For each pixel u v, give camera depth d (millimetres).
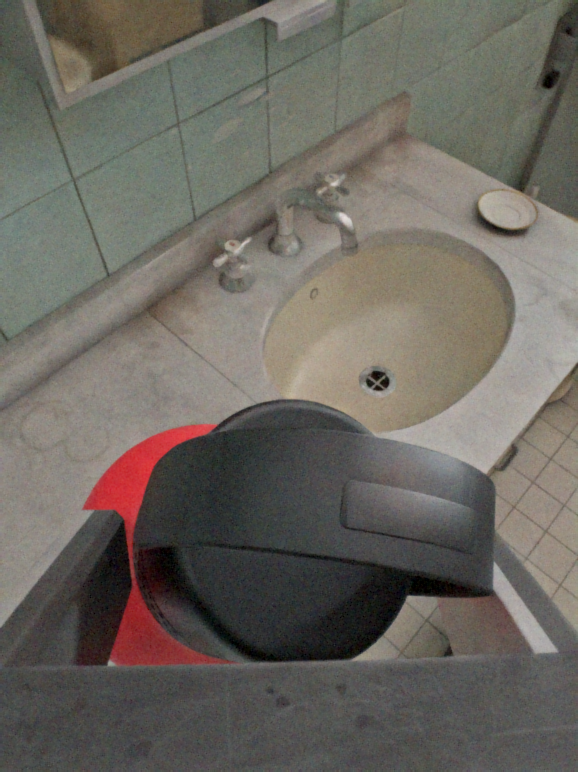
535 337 812
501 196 969
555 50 1415
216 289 851
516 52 1284
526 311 839
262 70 749
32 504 661
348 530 70
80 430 716
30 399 740
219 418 730
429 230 933
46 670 55
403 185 994
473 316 967
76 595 91
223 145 778
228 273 834
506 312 875
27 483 675
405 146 1057
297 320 932
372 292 1013
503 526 1530
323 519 70
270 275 869
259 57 732
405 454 74
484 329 942
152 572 109
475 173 1017
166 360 778
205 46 661
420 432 724
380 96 988
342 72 873
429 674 54
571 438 1682
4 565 622
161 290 826
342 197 973
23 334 704
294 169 893
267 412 107
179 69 654
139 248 775
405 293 1020
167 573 99
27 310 695
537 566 1472
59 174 619
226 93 727
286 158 897
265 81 765
